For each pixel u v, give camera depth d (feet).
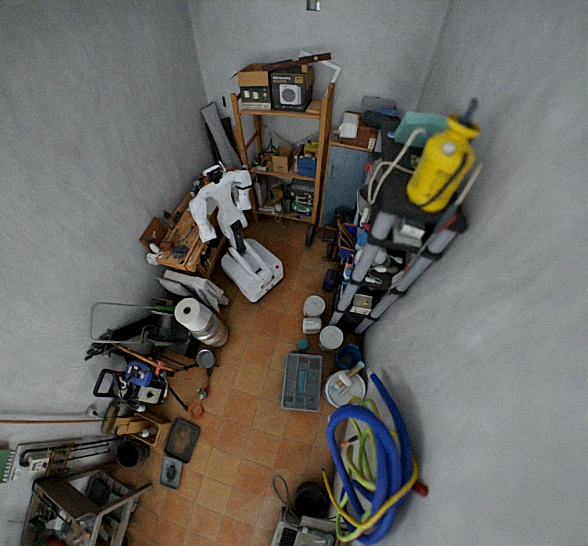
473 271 2.479
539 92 1.275
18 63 1.753
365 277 4.772
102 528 3.937
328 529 3.235
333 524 3.282
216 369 7.600
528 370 1.329
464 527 1.230
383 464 2.350
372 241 3.476
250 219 10.829
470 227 2.686
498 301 1.920
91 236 4.580
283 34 4.848
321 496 5.468
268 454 6.228
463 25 2.558
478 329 2.165
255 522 5.151
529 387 1.261
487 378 1.797
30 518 2.596
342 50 4.908
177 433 6.514
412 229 3.263
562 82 0.986
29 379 3.300
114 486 4.793
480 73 2.287
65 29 2.109
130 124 4.637
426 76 4.738
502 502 1.034
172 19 4.093
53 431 3.807
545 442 0.949
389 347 5.044
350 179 7.668
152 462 6.010
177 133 6.464
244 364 7.667
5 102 1.863
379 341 5.944
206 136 8.022
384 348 5.384
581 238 1.018
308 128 7.541
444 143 2.018
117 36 3.098
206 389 7.270
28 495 2.793
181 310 5.763
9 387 2.831
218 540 4.822
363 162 6.905
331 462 6.021
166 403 7.019
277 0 4.015
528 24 1.149
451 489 1.637
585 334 0.897
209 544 4.738
